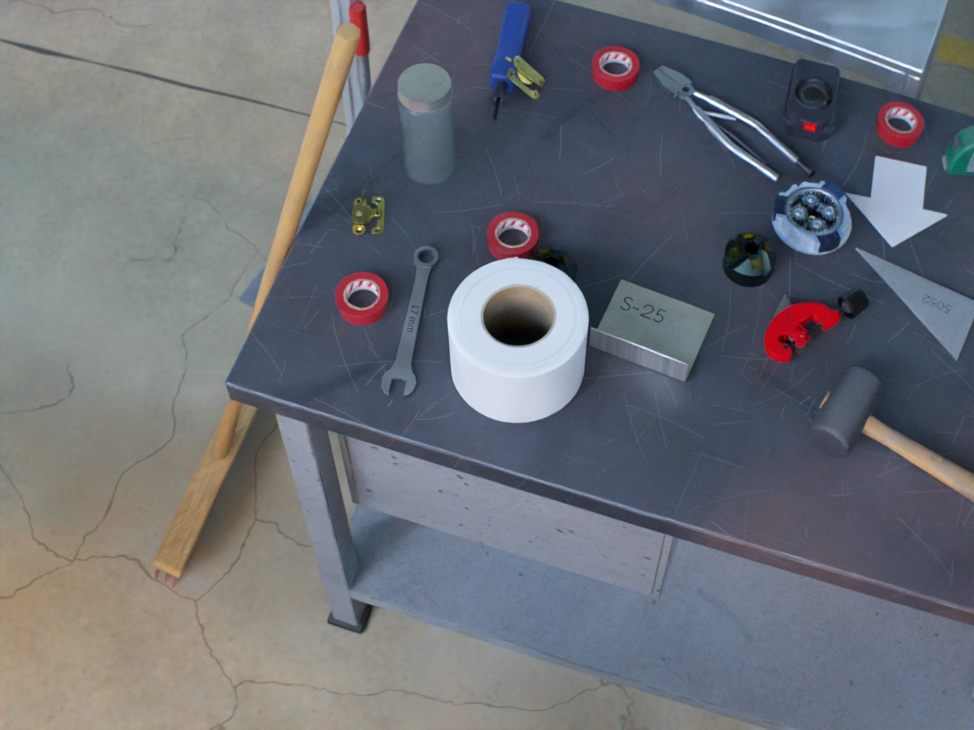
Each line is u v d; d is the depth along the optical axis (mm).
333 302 1847
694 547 2419
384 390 1780
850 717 2273
